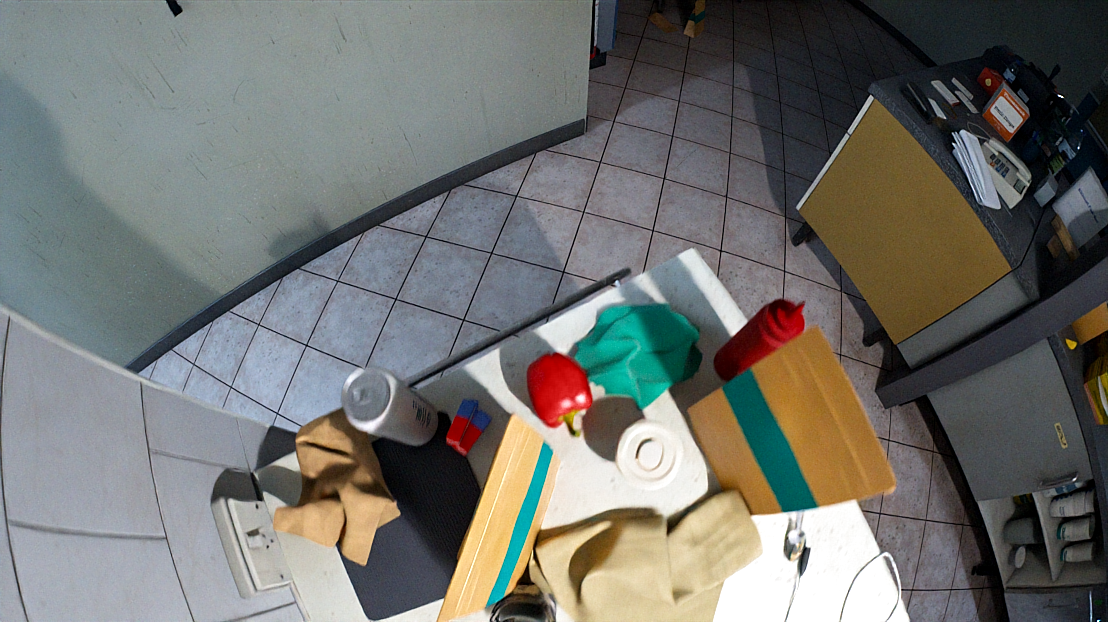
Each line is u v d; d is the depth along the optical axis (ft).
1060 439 1.931
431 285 5.457
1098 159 4.853
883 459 0.857
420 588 1.511
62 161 2.185
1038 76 2.753
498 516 1.000
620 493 1.663
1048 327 1.942
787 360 1.134
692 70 7.131
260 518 1.423
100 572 0.602
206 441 1.461
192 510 1.164
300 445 1.651
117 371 1.057
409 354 5.101
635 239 5.627
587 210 5.832
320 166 4.521
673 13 8.078
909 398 4.053
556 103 5.609
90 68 1.830
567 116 5.941
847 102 6.940
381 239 5.774
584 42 4.839
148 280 4.079
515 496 1.096
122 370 1.082
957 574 3.456
